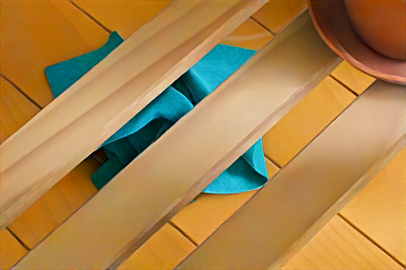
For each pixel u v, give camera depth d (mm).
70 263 668
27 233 909
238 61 978
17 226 913
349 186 681
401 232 882
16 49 1011
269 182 687
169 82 744
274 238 667
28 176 703
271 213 676
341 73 968
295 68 731
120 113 724
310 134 938
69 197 924
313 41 741
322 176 686
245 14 765
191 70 936
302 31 746
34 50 1009
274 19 1005
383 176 911
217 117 715
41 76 992
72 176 935
